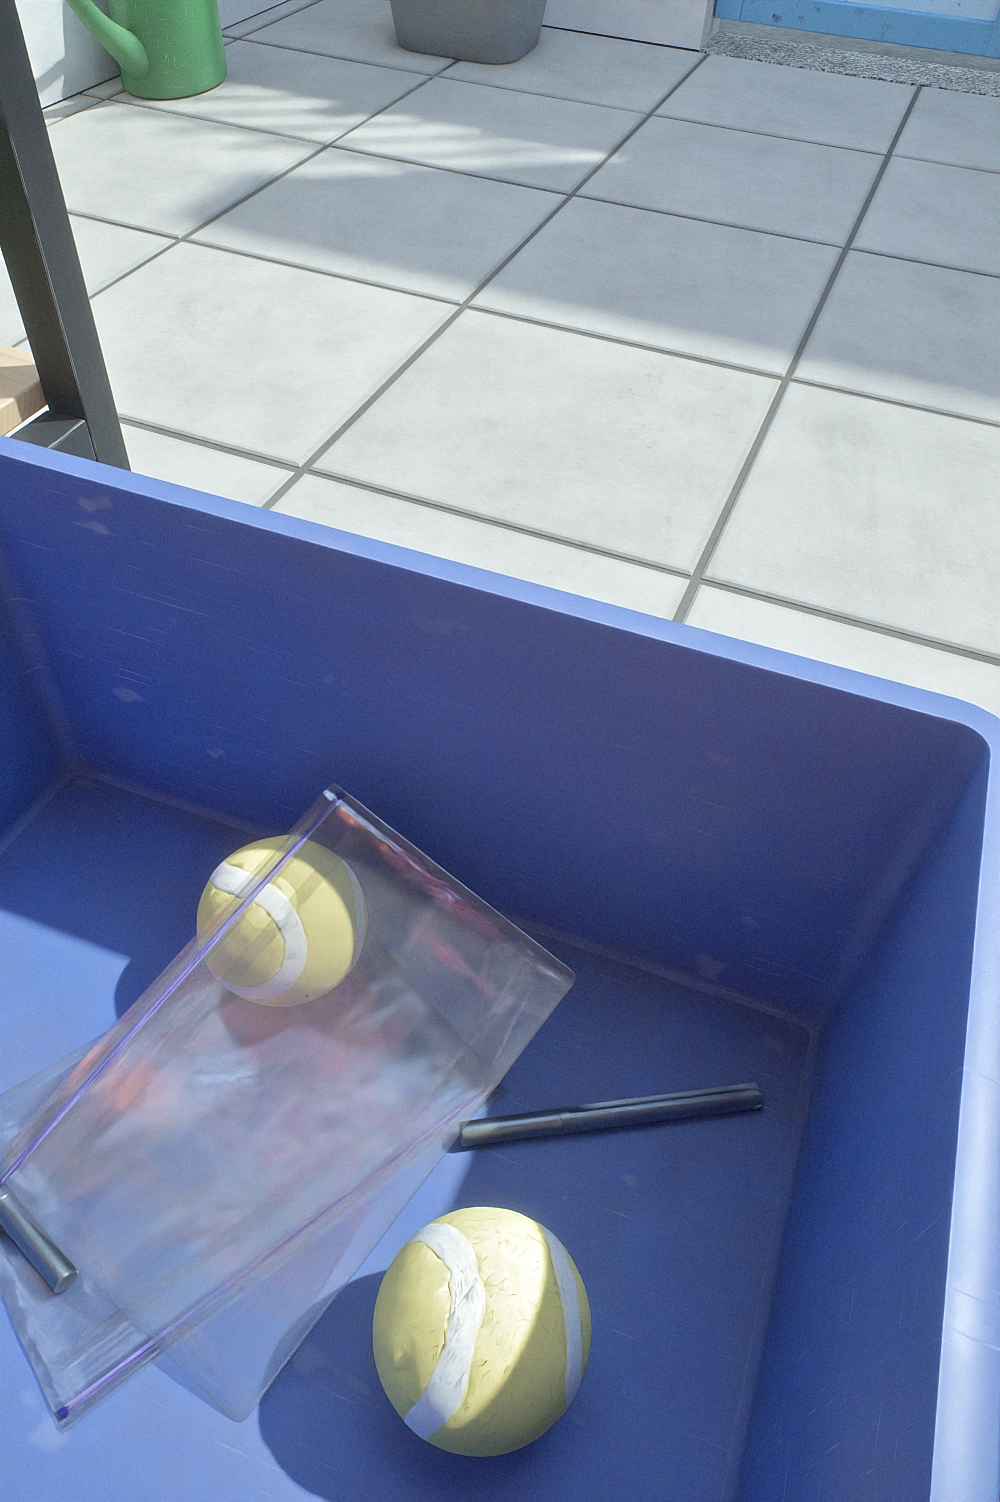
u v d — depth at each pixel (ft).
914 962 1.045
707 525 3.297
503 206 4.956
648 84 6.286
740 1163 1.325
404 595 1.200
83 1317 1.178
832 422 3.749
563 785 1.321
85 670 1.530
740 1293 1.223
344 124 5.600
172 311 4.095
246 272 4.357
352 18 6.924
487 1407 0.981
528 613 1.151
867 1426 0.753
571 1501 1.084
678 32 6.765
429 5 6.248
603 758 1.262
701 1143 1.340
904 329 4.265
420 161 5.287
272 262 4.455
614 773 1.273
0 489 1.329
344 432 3.578
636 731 1.212
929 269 4.670
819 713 1.099
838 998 1.382
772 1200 1.296
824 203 5.139
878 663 2.897
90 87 5.902
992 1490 0.618
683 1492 1.094
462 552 3.147
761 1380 1.141
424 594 1.188
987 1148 0.755
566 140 5.582
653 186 5.196
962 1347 0.668
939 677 2.869
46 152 1.928
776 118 5.963
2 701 1.520
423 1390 0.992
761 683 1.100
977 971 0.853
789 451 3.607
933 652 2.938
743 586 3.099
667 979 1.498
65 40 5.532
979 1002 0.834
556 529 3.246
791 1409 0.977
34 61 5.392
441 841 1.496
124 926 1.518
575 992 1.477
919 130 5.905
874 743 1.100
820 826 1.208
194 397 3.674
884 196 5.225
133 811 1.660
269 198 4.888
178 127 5.439
